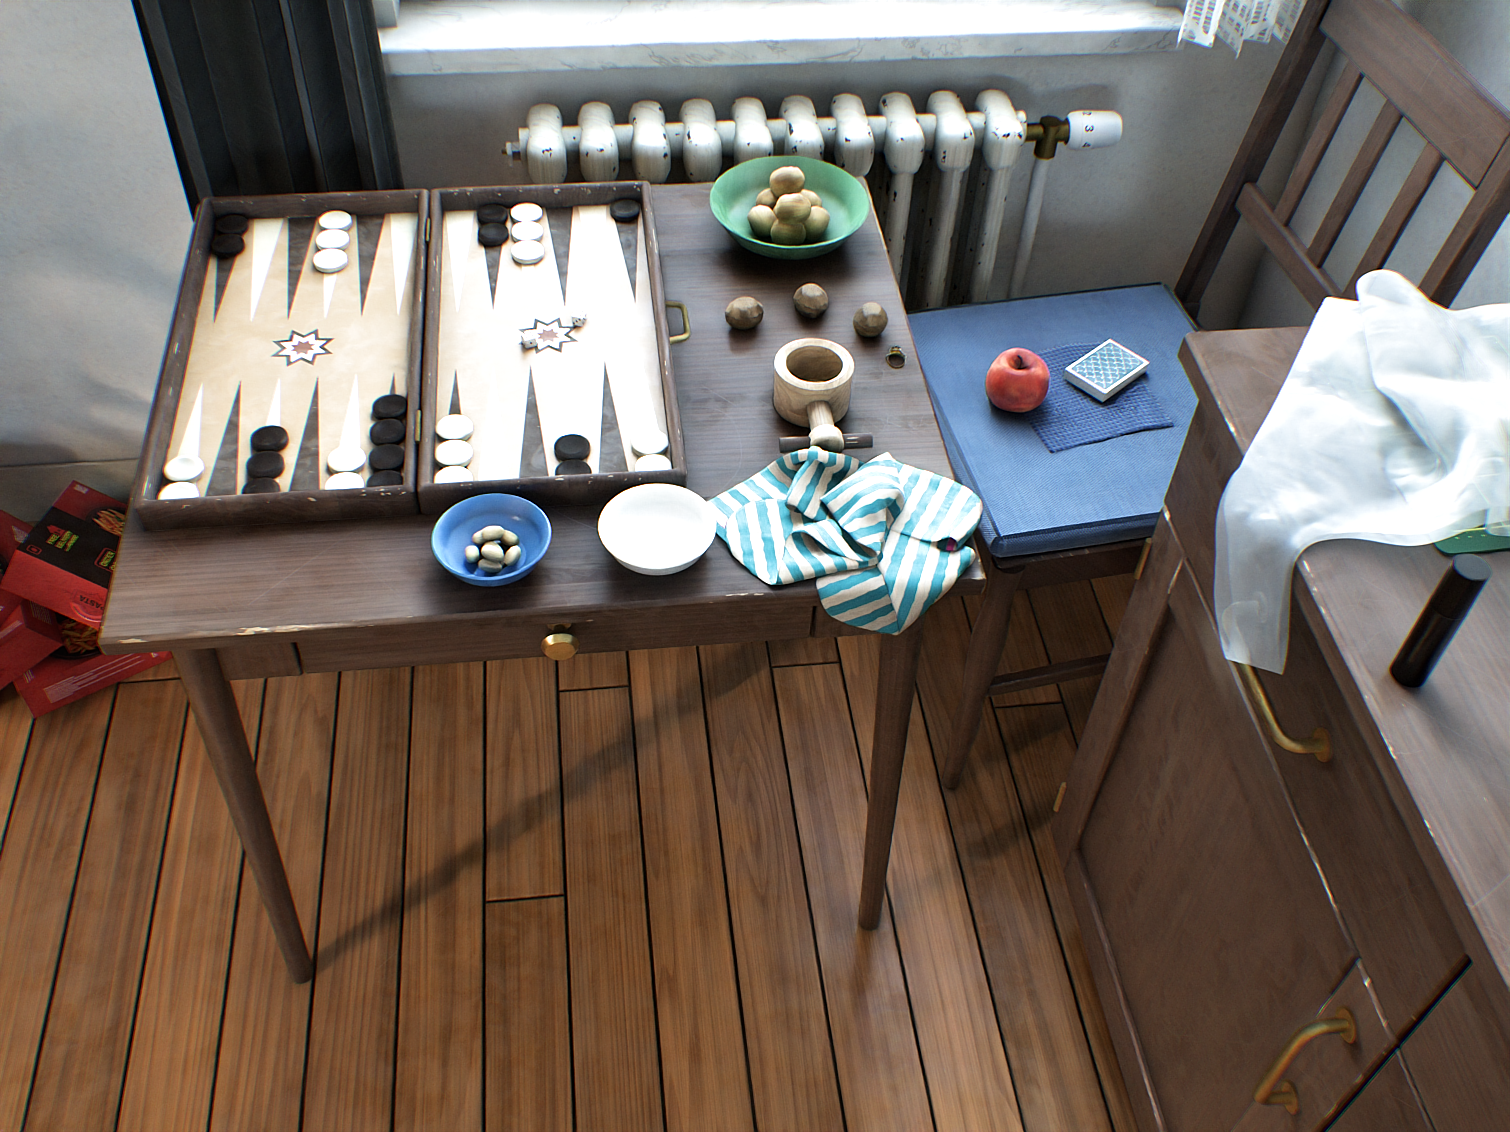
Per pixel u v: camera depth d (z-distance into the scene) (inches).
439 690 77.52
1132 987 57.71
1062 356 68.44
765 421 54.12
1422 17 64.37
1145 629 53.05
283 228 60.63
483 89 68.10
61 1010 65.01
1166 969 53.95
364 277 58.60
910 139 66.41
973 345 68.97
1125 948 58.21
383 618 47.20
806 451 51.00
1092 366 67.04
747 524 50.22
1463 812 34.17
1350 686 37.15
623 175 72.42
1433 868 33.91
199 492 50.26
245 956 67.01
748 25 66.54
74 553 72.62
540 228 60.67
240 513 49.24
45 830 71.08
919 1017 66.09
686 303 58.68
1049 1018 66.27
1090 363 67.19
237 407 53.21
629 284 58.86
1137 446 64.50
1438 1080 35.73
